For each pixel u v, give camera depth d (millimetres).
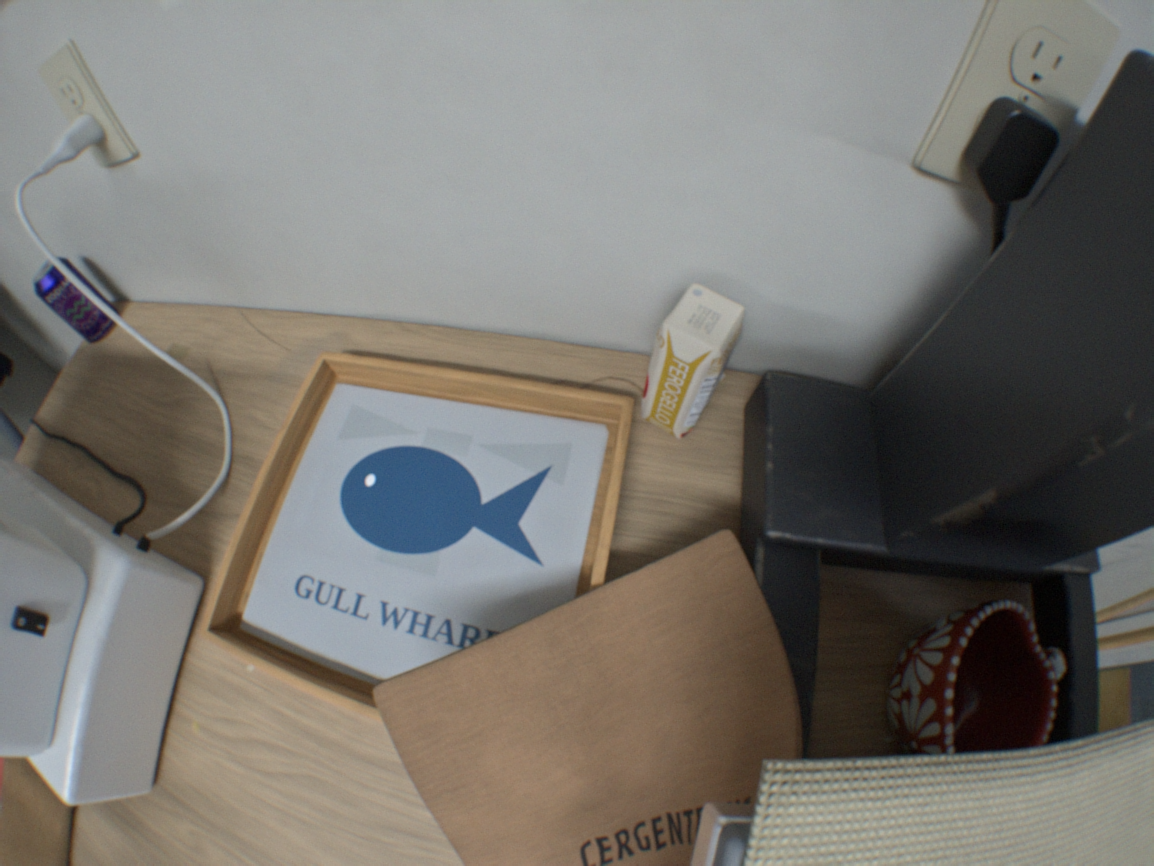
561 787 184
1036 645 163
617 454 272
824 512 220
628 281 285
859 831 71
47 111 164
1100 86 82
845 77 140
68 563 161
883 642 235
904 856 65
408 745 166
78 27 115
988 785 69
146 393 342
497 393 310
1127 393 76
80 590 163
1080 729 144
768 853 71
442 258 297
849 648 236
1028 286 122
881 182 177
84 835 142
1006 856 57
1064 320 104
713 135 184
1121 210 72
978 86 114
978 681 204
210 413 328
